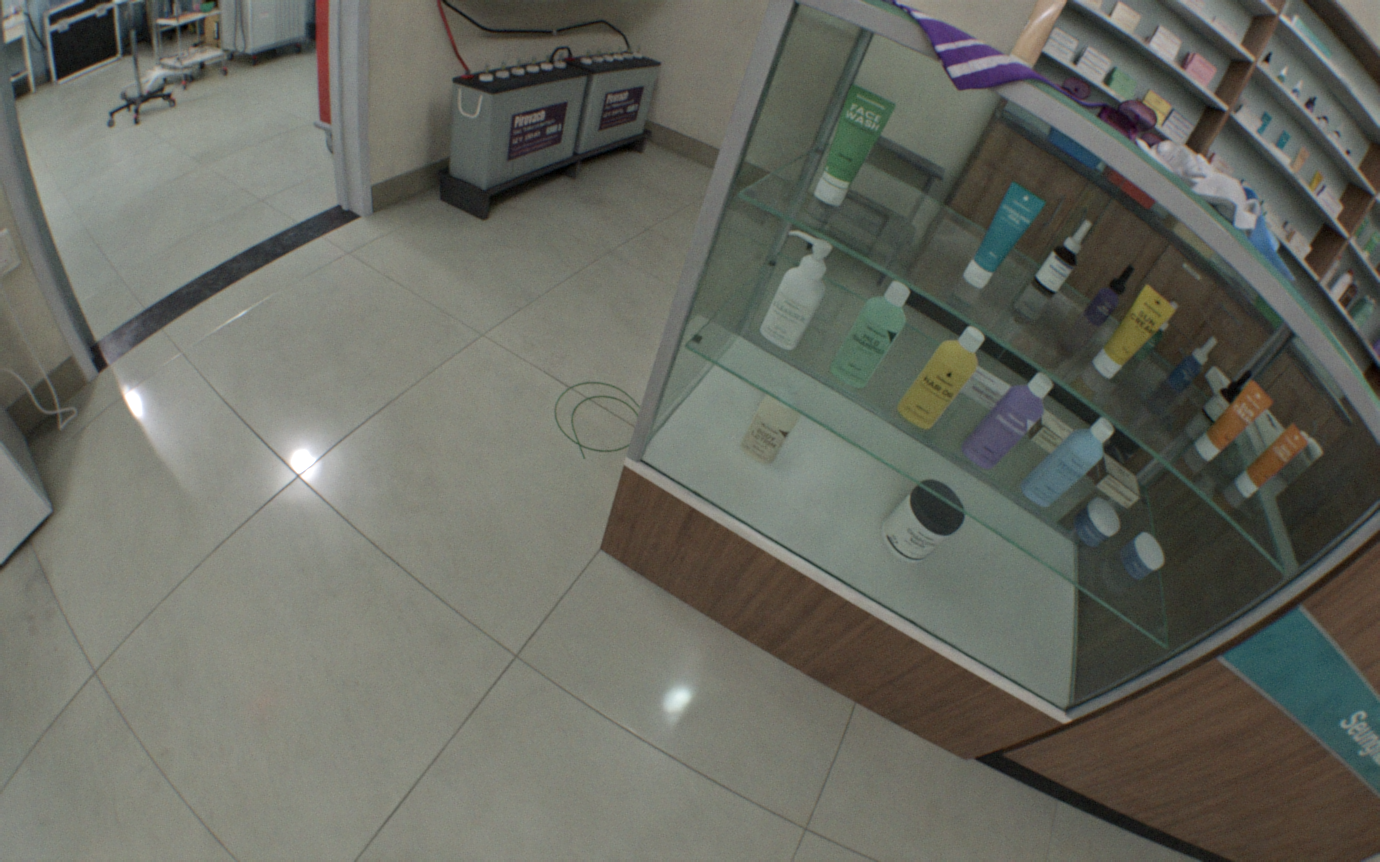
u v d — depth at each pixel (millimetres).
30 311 697
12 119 489
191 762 601
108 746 541
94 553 727
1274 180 1218
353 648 829
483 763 776
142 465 880
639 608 1030
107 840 441
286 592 847
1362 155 855
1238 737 555
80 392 912
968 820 869
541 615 970
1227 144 1281
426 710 804
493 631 926
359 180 1520
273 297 1291
